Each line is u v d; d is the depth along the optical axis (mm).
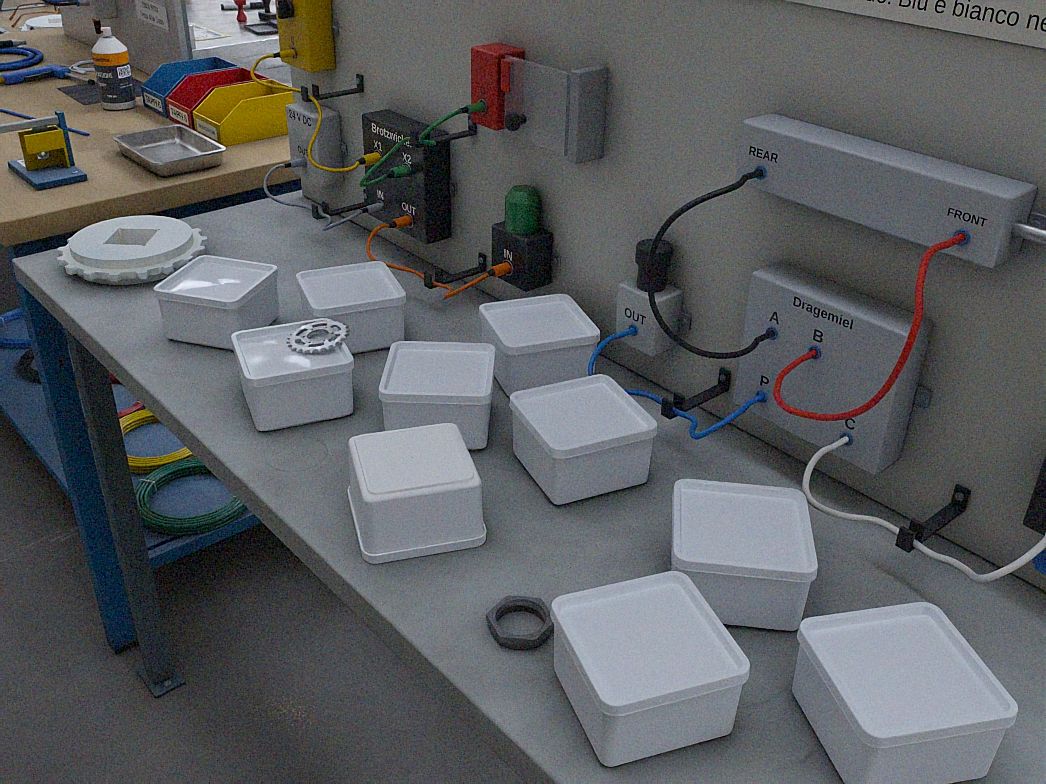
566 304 1257
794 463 1086
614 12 1081
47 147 1639
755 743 768
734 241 1057
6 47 2398
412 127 1390
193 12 3093
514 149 1280
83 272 1415
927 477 971
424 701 1900
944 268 888
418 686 1931
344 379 1120
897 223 859
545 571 931
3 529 2312
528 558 947
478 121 1245
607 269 1220
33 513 2363
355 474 949
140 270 1423
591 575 928
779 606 850
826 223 965
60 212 1550
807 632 766
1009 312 856
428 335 1323
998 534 932
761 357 1021
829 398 973
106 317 1352
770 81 962
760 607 853
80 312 1364
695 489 931
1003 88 800
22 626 2050
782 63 945
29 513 2363
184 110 1887
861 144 887
